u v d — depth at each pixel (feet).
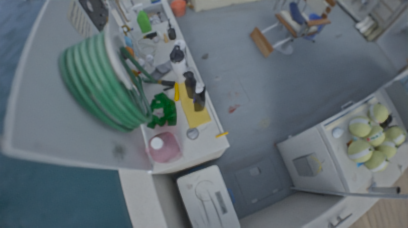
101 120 1.569
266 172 5.416
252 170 5.610
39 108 0.827
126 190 3.024
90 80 1.208
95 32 2.090
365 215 4.771
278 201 5.019
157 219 2.811
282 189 5.184
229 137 5.936
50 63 1.021
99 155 1.402
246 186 5.282
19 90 0.681
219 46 7.537
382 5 6.193
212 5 8.447
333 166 3.028
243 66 7.061
